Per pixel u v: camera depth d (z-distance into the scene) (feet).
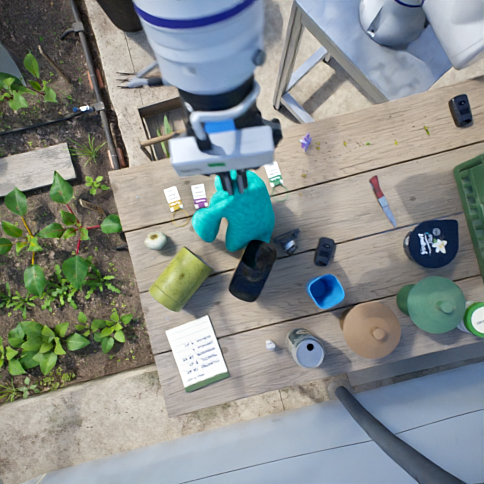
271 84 5.345
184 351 2.619
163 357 2.641
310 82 5.345
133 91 5.345
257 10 0.849
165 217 2.666
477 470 2.853
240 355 2.641
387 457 3.373
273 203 2.668
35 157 5.609
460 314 2.321
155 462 4.614
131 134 5.332
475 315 2.465
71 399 5.206
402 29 3.058
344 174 2.673
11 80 5.111
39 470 5.183
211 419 5.199
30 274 5.335
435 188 2.669
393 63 3.225
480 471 2.834
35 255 5.631
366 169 2.673
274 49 5.357
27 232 5.623
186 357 2.618
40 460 5.187
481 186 2.413
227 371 2.612
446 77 5.344
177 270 2.385
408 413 4.248
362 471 3.212
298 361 2.243
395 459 3.094
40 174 5.603
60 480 4.853
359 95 5.339
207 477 3.880
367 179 2.672
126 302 5.623
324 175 2.673
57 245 5.642
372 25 3.190
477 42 2.467
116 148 5.630
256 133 0.965
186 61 0.874
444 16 2.555
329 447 3.882
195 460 4.388
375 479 3.017
